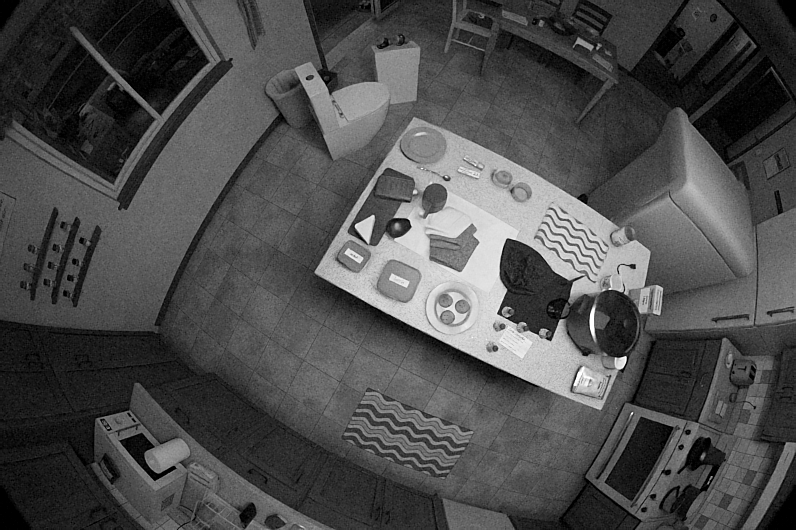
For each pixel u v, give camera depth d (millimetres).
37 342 541
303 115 2125
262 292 1955
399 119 2260
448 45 2354
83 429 546
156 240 1587
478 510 1435
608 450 1492
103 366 950
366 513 1082
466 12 2073
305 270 1988
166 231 1655
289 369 1834
